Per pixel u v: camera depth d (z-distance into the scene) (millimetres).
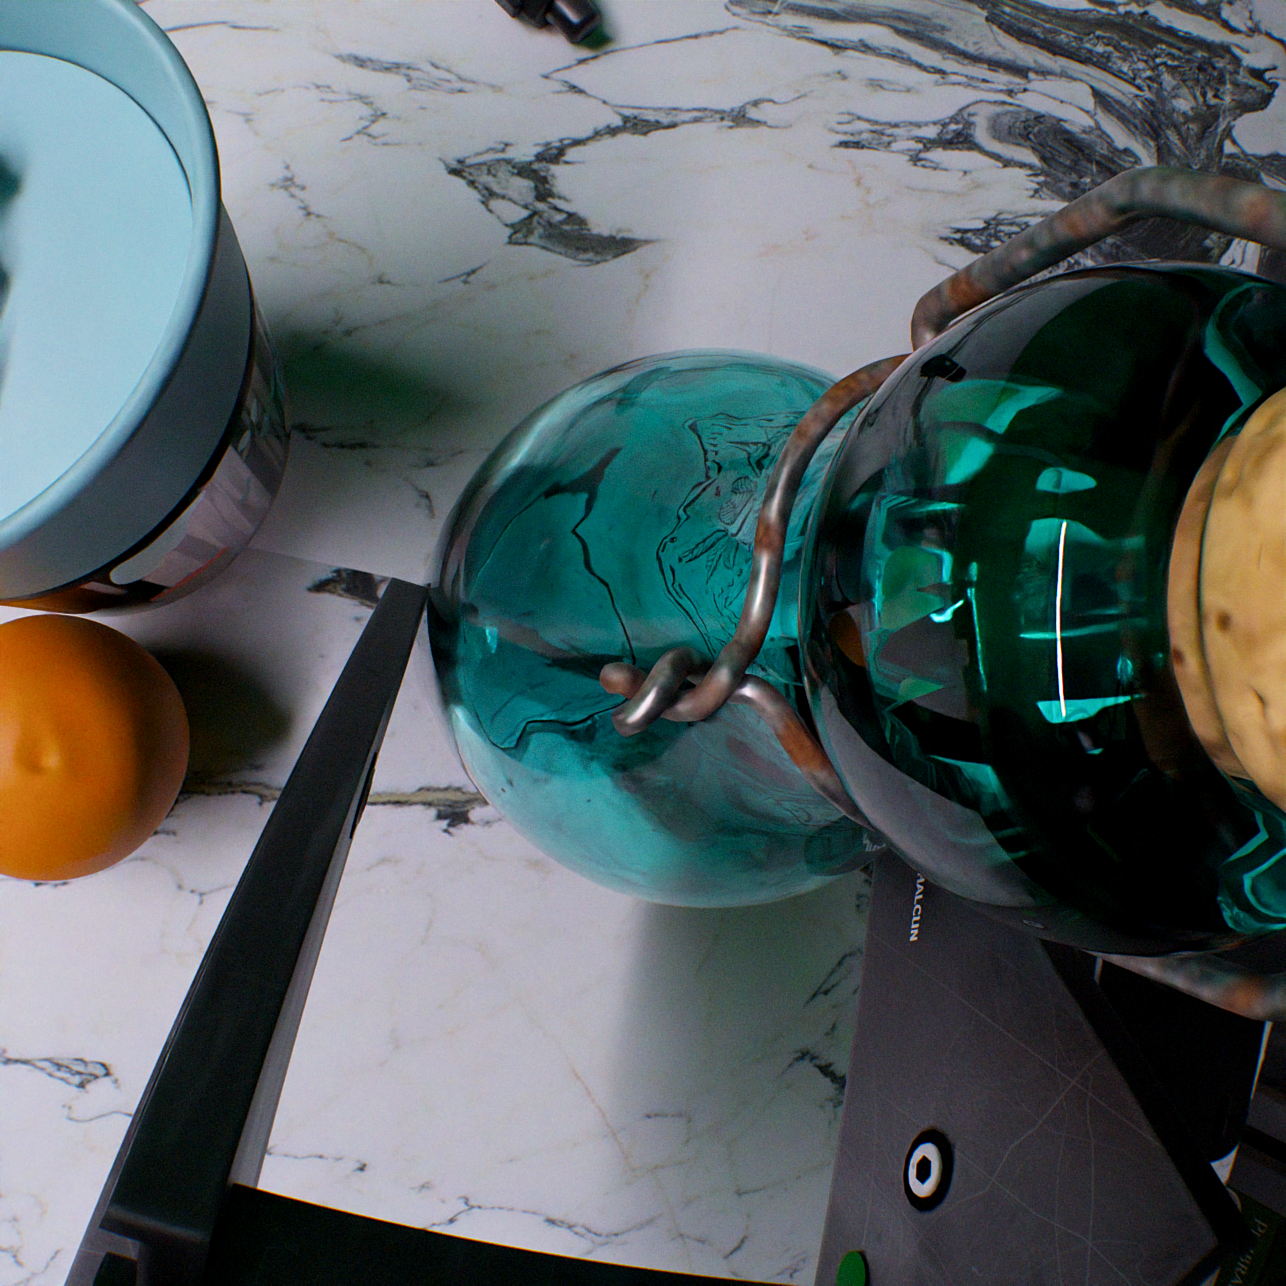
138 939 190
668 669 54
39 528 88
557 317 215
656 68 221
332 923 201
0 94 99
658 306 221
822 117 232
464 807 209
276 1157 196
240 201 197
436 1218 205
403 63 206
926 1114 91
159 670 167
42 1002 184
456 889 208
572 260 216
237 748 197
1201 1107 249
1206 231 266
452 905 208
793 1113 227
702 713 55
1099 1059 71
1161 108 263
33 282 100
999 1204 76
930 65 241
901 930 108
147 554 132
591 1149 214
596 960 215
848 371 232
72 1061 186
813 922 229
